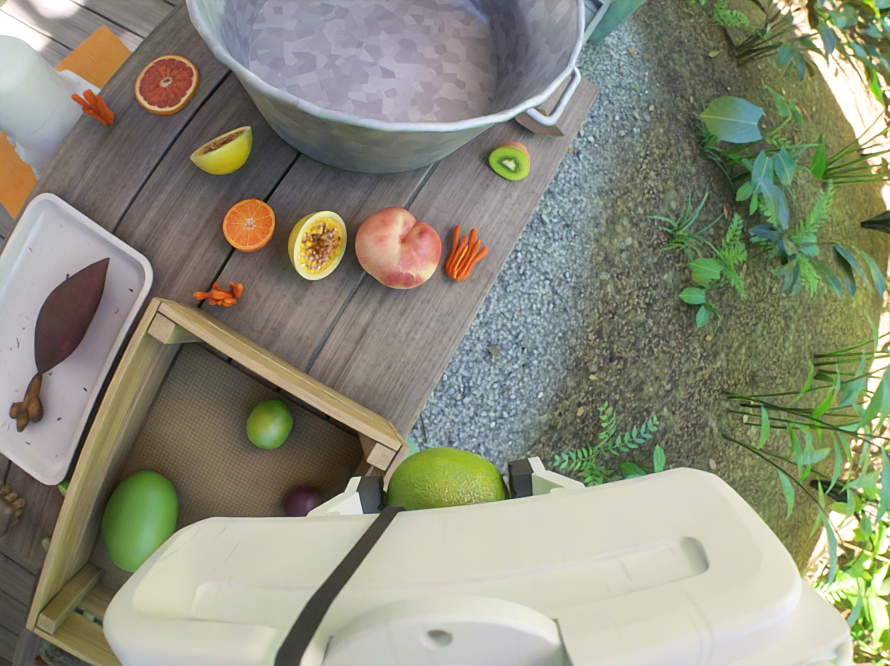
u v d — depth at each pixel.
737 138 1.503
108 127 0.379
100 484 0.339
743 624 0.065
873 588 1.164
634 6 1.242
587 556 0.098
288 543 0.118
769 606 0.066
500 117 0.319
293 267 0.457
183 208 0.416
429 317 0.505
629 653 0.066
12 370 0.350
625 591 0.086
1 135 0.426
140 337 0.299
